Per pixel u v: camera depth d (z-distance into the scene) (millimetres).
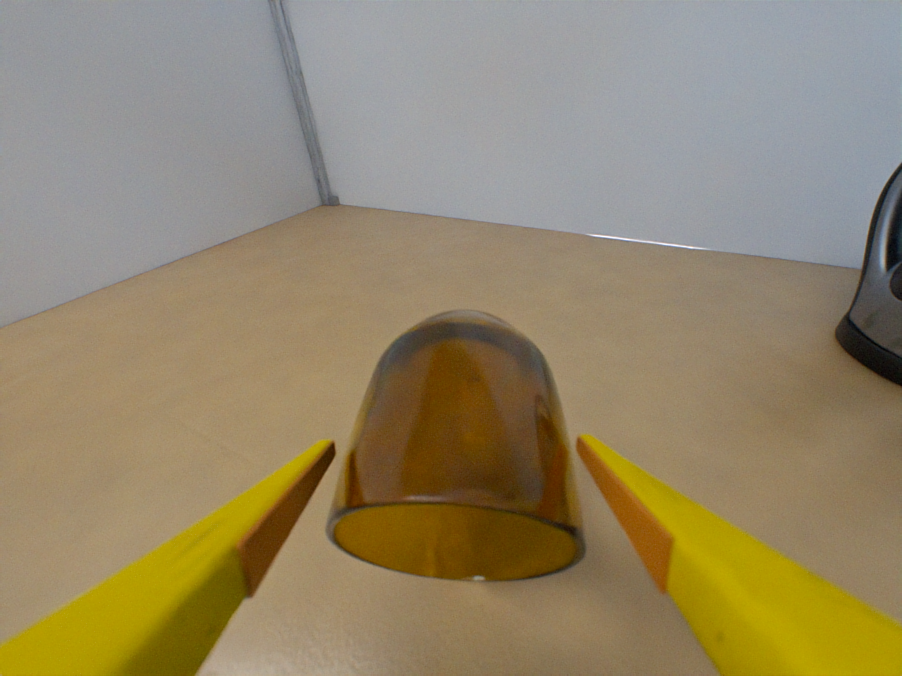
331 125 668
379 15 520
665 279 439
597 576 179
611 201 530
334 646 159
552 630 162
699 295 405
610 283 435
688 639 157
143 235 494
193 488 226
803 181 422
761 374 295
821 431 246
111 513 213
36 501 221
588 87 461
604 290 421
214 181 561
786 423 253
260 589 178
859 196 408
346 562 188
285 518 73
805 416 258
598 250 520
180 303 427
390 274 475
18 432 268
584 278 448
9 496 224
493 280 451
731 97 408
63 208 415
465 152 585
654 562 61
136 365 331
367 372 313
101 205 445
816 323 353
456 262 501
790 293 402
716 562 51
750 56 382
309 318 390
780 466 225
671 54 409
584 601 170
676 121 442
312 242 585
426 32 507
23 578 185
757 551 52
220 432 262
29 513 215
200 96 513
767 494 211
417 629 163
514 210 606
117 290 462
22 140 374
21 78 362
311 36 584
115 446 255
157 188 494
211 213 569
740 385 285
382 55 552
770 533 193
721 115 420
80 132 412
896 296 277
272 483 77
